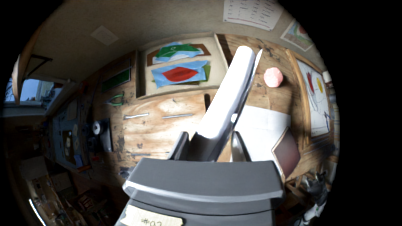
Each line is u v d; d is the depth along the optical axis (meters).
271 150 0.276
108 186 1.724
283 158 0.245
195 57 0.329
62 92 0.480
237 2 0.090
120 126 0.440
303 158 0.211
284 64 0.208
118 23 0.207
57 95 0.485
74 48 0.224
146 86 0.389
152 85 0.382
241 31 0.237
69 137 0.661
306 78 0.143
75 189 2.387
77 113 0.591
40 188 1.168
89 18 0.122
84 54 0.298
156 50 0.362
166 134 0.367
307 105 0.164
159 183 0.055
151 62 0.372
